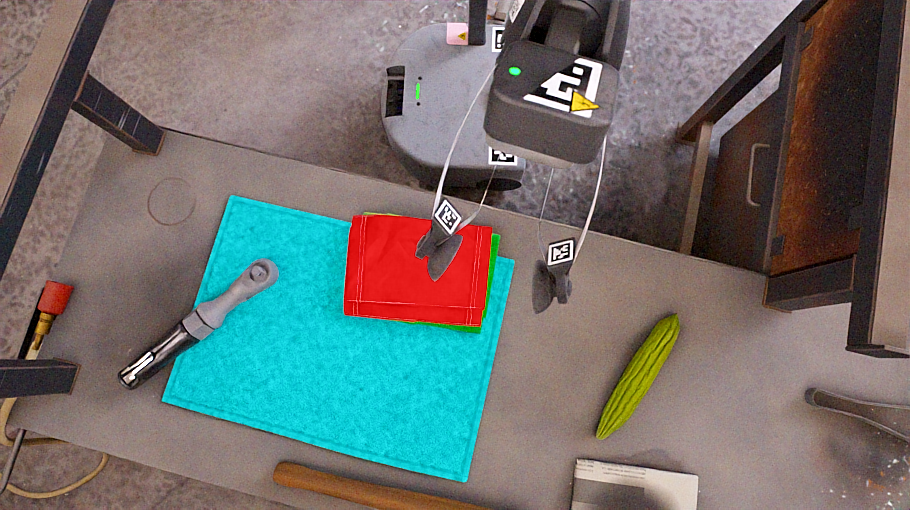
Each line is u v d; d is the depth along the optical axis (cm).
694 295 78.1
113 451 74.1
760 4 144.4
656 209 134.1
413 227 77.2
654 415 75.1
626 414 72.0
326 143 137.1
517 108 23.3
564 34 26.0
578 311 77.7
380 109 138.8
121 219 80.1
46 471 122.8
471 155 119.6
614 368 76.2
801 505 72.9
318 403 74.9
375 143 137.1
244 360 76.0
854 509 72.8
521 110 23.3
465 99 122.0
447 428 74.4
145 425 74.8
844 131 70.2
